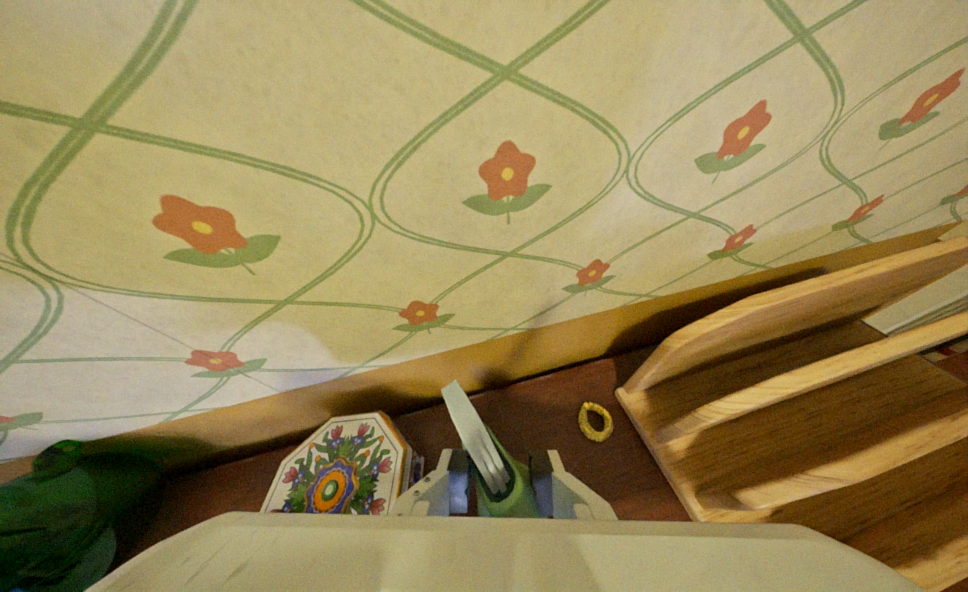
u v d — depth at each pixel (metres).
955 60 0.102
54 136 0.058
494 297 0.141
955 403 0.131
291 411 0.180
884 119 0.116
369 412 0.165
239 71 0.058
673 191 0.116
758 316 0.129
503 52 0.066
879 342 0.121
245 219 0.080
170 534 0.159
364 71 0.063
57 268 0.077
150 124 0.060
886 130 0.121
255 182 0.074
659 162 0.103
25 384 0.106
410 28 0.059
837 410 0.169
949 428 0.109
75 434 0.138
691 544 0.063
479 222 0.103
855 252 0.221
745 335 0.150
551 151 0.089
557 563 0.059
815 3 0.076
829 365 0.115
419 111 0.071
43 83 0.052
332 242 0.093
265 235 0.086
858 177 0.142
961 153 0.150
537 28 0.065
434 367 0.185
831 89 0.098
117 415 0.135
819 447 0.145
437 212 0.095
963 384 0.174
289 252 0.092
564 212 0.110
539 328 0.181
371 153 0.076
